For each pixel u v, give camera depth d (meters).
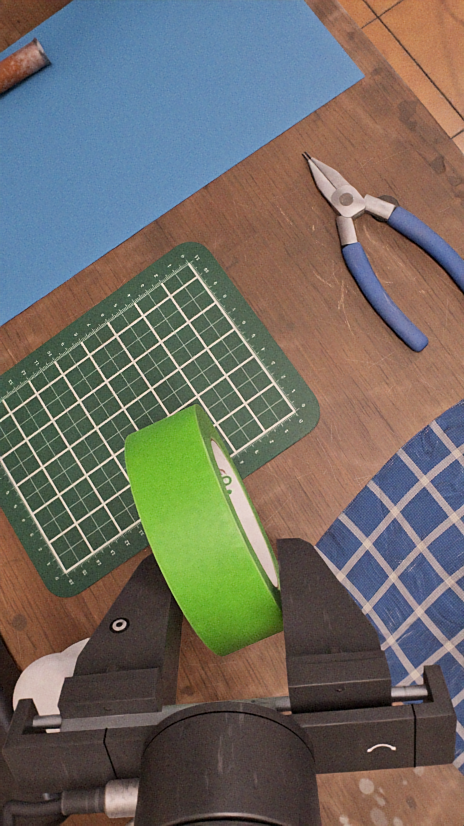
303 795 0.198
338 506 0.472
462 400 0.465
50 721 0.241
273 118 0.525
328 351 0.490
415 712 0.218
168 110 0.543
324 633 0.252
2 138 0.569
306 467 0.480
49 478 0.513
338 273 0.497
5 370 0.537
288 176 0.516
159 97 0.547
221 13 0.547
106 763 0.230
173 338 0.510
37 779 0.235
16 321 0.542
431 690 0.225
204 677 0.472
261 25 0.539
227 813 0.183
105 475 0.504
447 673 0.441
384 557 0.460
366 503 0.468
